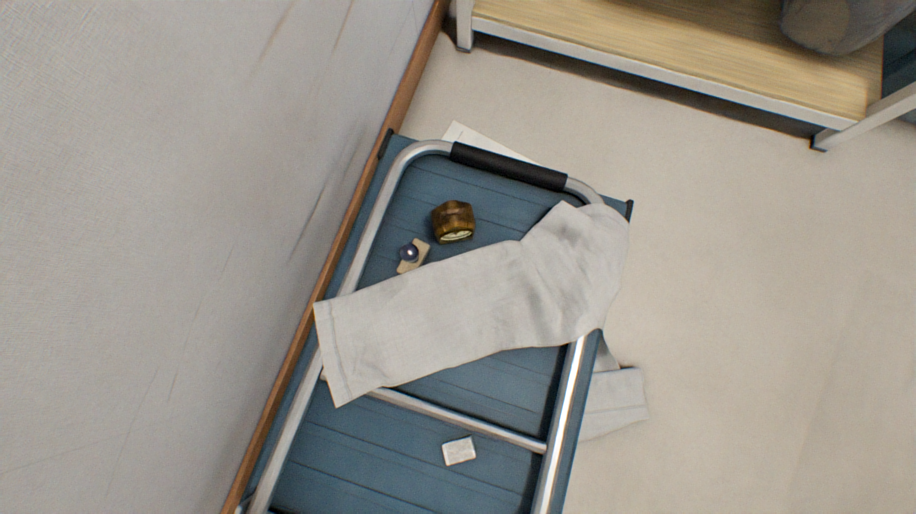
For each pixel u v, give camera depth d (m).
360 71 0.492
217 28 0.263
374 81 0.544
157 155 0.248
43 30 0.174
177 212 0.277
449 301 0.483
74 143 0.200
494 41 0.750
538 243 0.504
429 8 0.679
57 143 0.192
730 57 0.632
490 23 0.657
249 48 0.297
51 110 0.186
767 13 0.656
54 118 0.188
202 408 0.380
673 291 0.633
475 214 0.517
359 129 0.544
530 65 0.738
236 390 0.432
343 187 0.551
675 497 0.556
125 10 0.204
